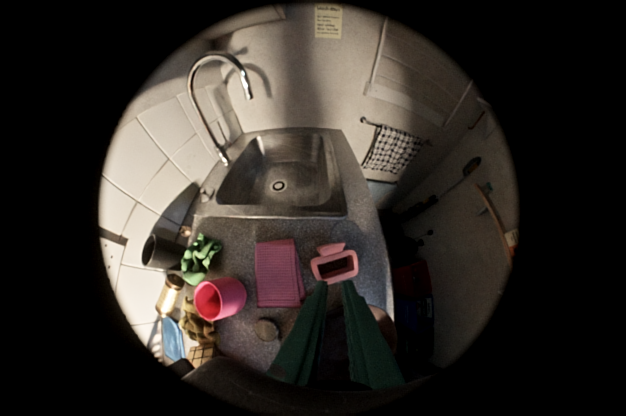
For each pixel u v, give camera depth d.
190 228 0.227
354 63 0.231
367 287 0.183
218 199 0.297
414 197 0.945
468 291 0.265
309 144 0.535
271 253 0.209
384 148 0.528
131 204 0.080
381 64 0.207
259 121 0.481
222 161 0.347
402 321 0.608
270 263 0.199
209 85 0.199
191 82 0.101
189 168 0.248
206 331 0.097
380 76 0.256
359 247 0.225
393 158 0.569
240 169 0.411
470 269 0.304
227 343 0.112
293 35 0.141
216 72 0.193
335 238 0.235
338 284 0.188
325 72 0.282
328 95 0.376
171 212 0.197
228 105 0.344
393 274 0.923
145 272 0.096
